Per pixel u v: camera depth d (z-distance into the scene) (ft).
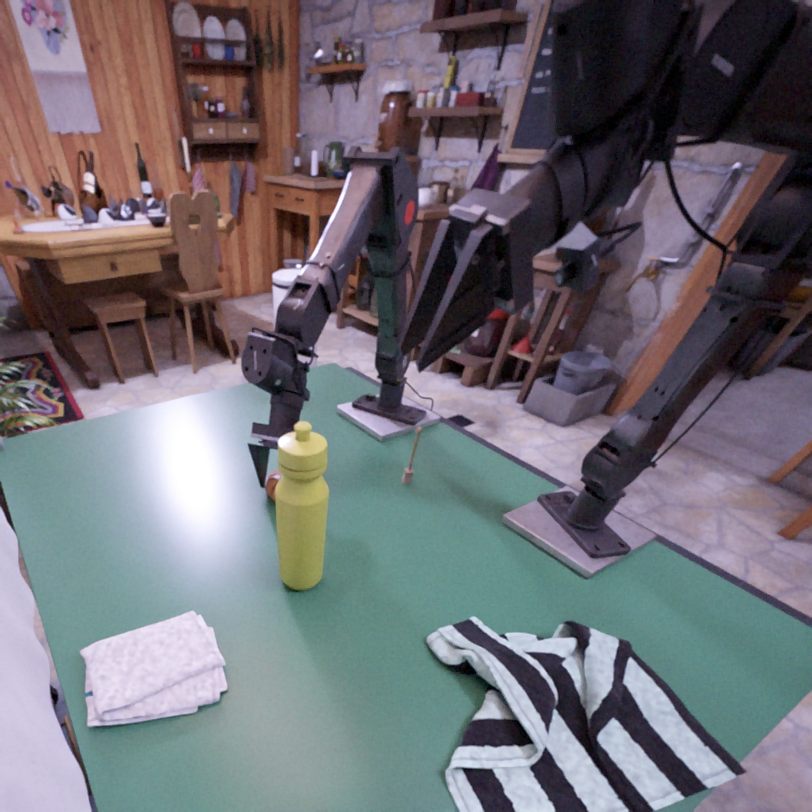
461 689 1.711
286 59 10.781
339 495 2.592
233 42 9.968
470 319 1.225
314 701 1.675
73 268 7.567
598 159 0.998
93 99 9.602
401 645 1.854
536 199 1.042
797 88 0.984
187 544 2.292
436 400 8.908
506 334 8.407
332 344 11.113
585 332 8.211
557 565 2.187
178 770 1.497
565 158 1.004
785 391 9.227
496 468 2.794
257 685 1.722
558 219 1.070
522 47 7.196
